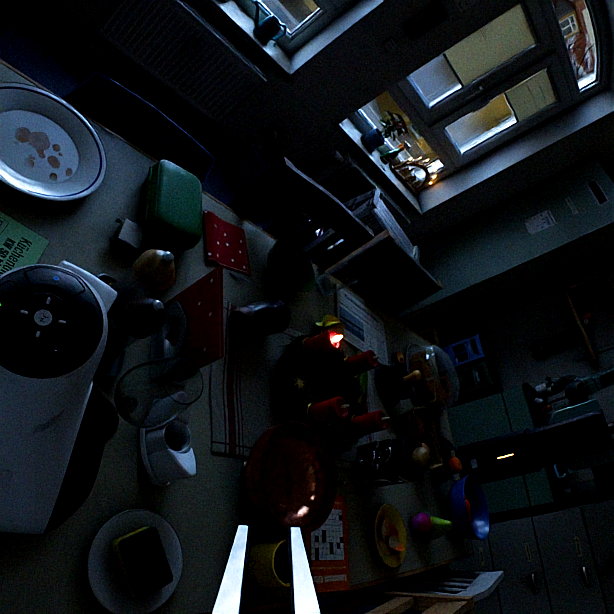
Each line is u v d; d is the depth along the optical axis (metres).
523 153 2.794
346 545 0.865
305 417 0.847
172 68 1.977
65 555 0.459
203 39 1.859
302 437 0.810
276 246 1.091
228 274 0.944
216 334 0.617
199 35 1.839
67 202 0.674
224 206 1.035
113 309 0.637
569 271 2.997
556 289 3.149
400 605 0.812
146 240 0.789
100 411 0.265
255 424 0.819
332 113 2.422
